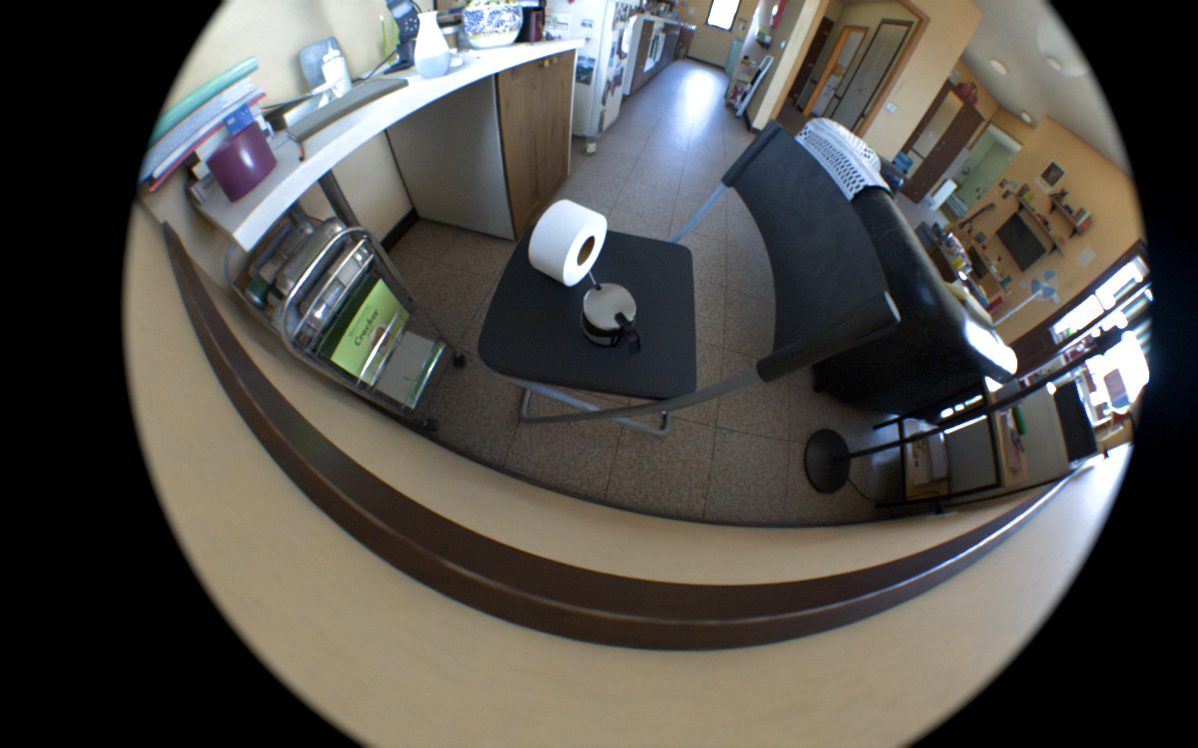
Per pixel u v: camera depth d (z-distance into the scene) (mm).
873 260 223
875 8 1869
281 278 238
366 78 420
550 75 824
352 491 75
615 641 63
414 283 953
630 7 1168
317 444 92
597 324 431
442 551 75
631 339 433
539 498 440
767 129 402
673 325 525
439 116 687
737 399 953
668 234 1356
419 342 692
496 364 422
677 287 577
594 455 775
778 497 774
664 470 784
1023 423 378
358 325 412
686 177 1710
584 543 222
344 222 489
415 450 360
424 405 735
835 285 262
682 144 2010
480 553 90
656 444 825
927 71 1282
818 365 978
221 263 244
